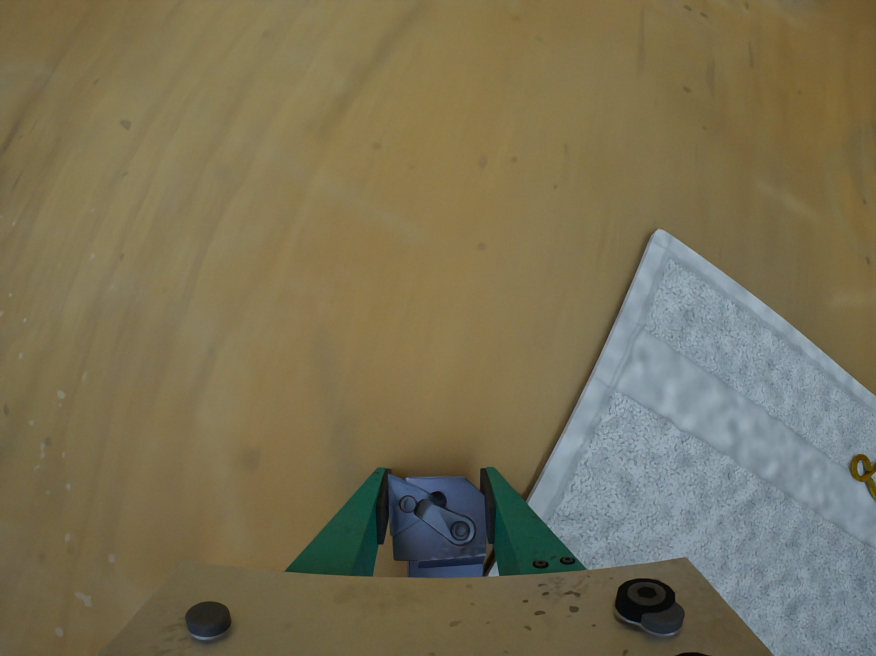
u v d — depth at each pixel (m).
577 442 0.185
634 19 0.238
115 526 0.166
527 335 0.196
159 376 0.179
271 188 0.197
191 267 0.188
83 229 0.187
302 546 0.173
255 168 0.199
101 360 0.178
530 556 0.103
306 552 0.104
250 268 0.191
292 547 0.172
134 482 0.170
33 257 0.182
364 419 0.184
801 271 0.217
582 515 0.180
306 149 0.202
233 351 0.184
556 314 0.199
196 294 0.187
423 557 0.147
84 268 0.184
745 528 0.185
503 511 0.131
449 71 0.216
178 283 0.187
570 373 0.195
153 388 0.178
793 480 0.191
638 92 0.226
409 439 0.184
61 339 0.177
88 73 0.201
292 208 0.197
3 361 0.172
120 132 0.197
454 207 0.203
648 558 0.179
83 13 0.208
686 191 0.217
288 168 0.200
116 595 0.160
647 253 0.203
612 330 0.197
